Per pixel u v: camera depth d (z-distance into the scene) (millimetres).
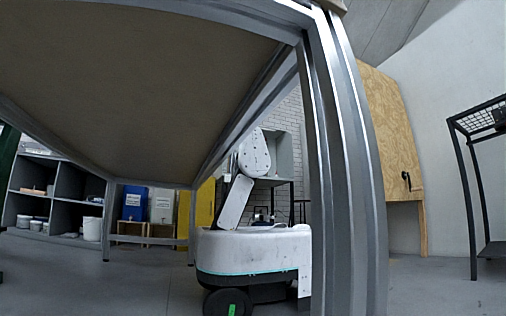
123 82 342
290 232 735
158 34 243
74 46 233
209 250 645
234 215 871
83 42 230
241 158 901
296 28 204
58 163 1674
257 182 2520
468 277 654
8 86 279
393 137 1372
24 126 400
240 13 180
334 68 161
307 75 191
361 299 108
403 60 1645
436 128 1336
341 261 122
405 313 541
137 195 2080
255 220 2282
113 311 573
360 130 156
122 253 1552
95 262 1127
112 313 556
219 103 436
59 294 562
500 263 658
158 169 1095
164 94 394
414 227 1436
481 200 889
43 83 300
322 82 167
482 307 393
